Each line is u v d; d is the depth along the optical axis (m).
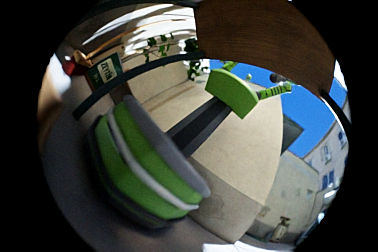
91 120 0.268
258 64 0.309
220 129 1.134
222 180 0.711
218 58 0.443
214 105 0.824
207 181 0.726
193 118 0.712
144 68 0.291
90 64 0.198
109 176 0.113
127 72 0.247
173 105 1.669
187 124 0.676
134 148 0.156
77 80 0.158
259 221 1.044
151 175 0.154
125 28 0.288
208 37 0.372
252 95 0.605
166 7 0.214
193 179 0.186
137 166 0.133
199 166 0.839
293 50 0.117
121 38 0.426
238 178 0.693
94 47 0.229
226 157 0.865
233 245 0.229
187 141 0.612
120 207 0.103
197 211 0.542
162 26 0.555
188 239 0.193
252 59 0.314
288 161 1.934
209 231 0.394
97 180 0.099
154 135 0.164
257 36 0.206
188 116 0.714
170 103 1.740
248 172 0.709
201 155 0.921
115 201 0.102
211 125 0.709
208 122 0.717
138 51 1.148
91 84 0.341
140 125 0.168
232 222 0.418
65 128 0.070
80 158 0.104
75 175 0.057
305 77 0.141
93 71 0.302
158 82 2.004
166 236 0.151
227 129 1.119
